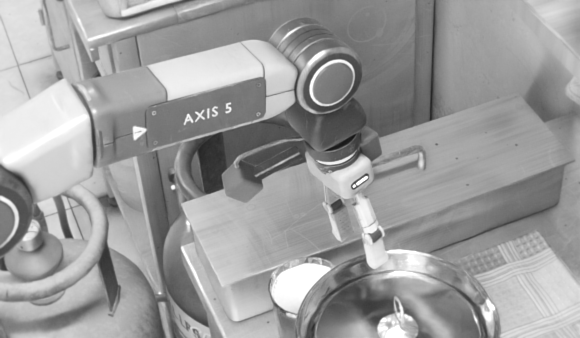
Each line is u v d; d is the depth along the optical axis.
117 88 0.806
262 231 1.375
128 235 2.618
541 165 1.433
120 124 0.795
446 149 1.462
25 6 3.296
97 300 1.714
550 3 1.072
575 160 1.439
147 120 0.805
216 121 0.837
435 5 2.022
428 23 2.029
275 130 2.050
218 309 1.401
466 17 1.917
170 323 2.274
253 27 1.879
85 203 1.669
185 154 1.729
